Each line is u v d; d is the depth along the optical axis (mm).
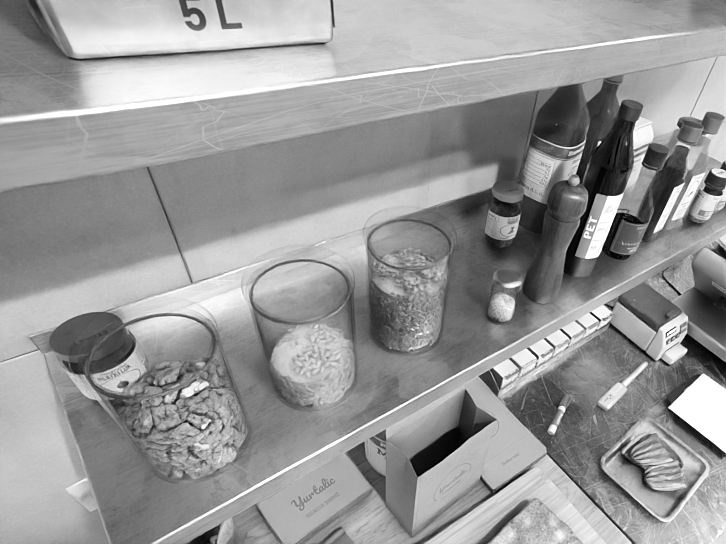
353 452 1127
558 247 676
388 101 313
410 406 601
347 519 1021
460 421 1035
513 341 685
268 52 293
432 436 989
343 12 367
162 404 445
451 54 335
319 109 287
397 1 407
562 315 736
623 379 1395
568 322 763
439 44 346
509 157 888
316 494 1016
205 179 565
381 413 576
